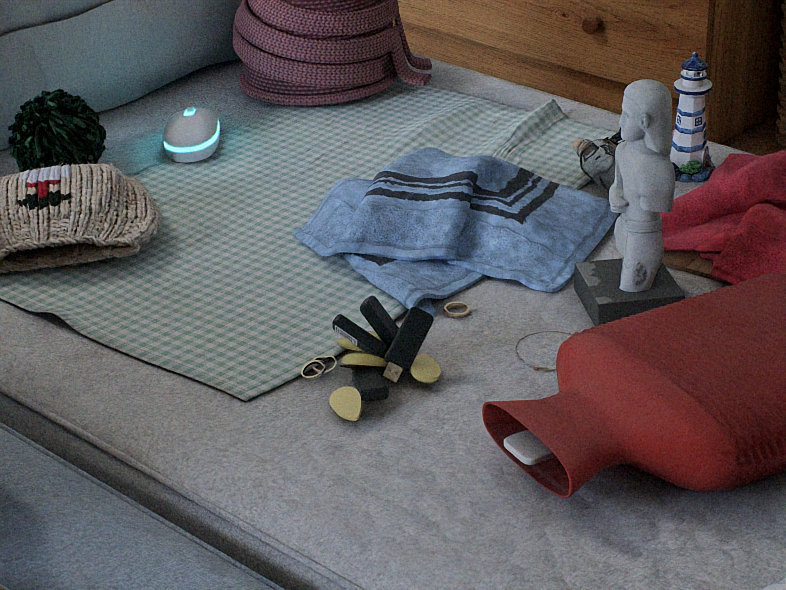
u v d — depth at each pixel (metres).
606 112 1.833
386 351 1.340
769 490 1.196
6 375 1.372
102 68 1.807
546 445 1.159
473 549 1.144
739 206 1.523
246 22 1.821
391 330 1.343
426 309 1.429
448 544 1.150
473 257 1.497
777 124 3.146
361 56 1.807
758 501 1.184
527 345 1.381
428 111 1.816
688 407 1.175
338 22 1.784
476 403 1.306
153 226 1.523
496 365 1.355
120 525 1.176
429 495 1.200
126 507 1.206
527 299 1.451
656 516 1.171
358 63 1.810
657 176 1.342
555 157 1.704
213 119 1.738
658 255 1.391
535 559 1.132
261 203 1.623
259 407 1.306
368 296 1.455
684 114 1.639
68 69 1.772
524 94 1.864
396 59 1.844
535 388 1.323
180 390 1.331
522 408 1.202
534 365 1.353
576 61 3.235
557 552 1.139
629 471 1.220
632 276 1.396
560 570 1.121
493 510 1.183
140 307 1.446
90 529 1.172
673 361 1.223
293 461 1.241
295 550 1.166
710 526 1.159
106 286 1.480
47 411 1.329
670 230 1.523
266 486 1.214
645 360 1.227
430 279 1.467
